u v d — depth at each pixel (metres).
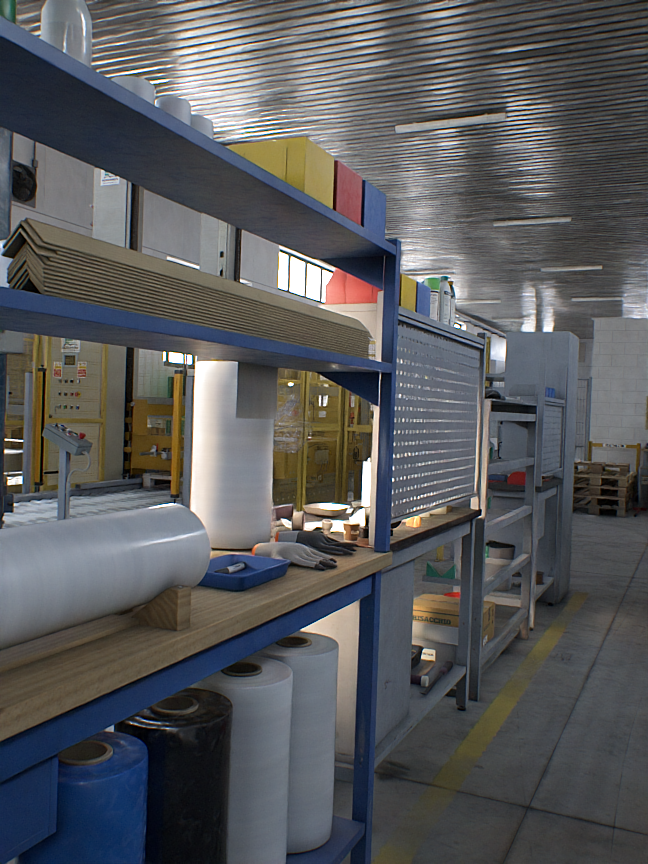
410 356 2.712
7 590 1.082
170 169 1.502
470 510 3.525
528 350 5.805
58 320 1.137
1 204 3.538
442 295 3.375
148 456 7.790
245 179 1.550
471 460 3.489
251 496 2.208
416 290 2.845
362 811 2.251
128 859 1.387
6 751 1.061
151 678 1.341
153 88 1.430
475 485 3.572
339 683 2.598
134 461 7.858
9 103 1.197
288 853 2.067
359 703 2.254
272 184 1.595
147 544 1.365
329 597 1.982
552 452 5.358
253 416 2.077
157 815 1.568
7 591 1.081
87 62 1.253
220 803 1.634
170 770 1.567
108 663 1.208
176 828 1.572
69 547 1.213
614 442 13.636
